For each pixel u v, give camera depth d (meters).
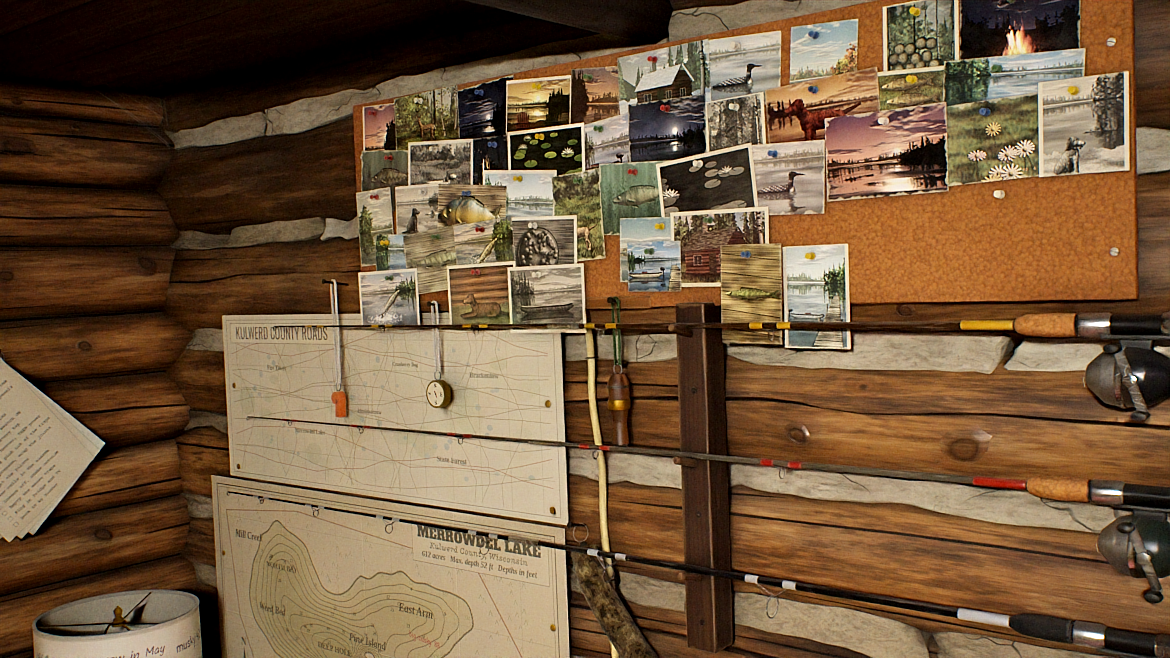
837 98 1.318
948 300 1.250
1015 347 1.311
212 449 2.298
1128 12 1.114
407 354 1.868
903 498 1.363
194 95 2.249
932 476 1.237
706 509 1.445
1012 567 1.255
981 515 1.294
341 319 1.975
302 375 2.058
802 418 1.408
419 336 1.846
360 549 1.974
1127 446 1.169
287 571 2.119
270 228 2.160
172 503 2.379
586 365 1.653
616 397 1.533
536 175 1.628
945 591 1.307
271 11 1.672
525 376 1.699
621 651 1.550
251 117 2.164
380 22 1.769
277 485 2.123
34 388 2.085
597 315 1.621
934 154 1.246
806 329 1.365
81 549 2.199
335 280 1.936
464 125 1.720
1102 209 1.141
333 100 2.000
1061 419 1.213
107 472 2.246
